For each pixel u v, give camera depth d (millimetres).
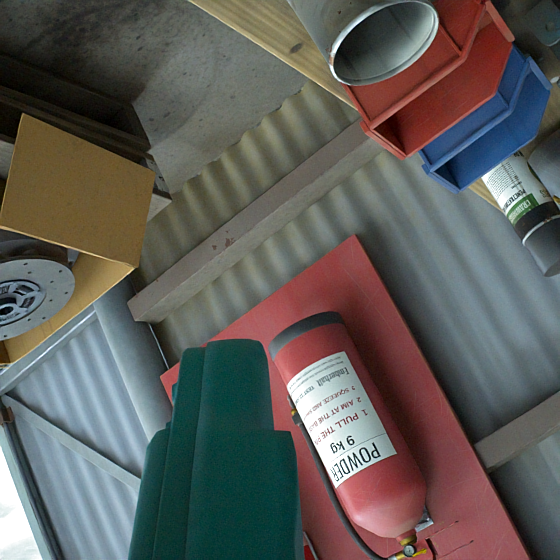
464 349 2050
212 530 83
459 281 2081
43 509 2912
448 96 919
